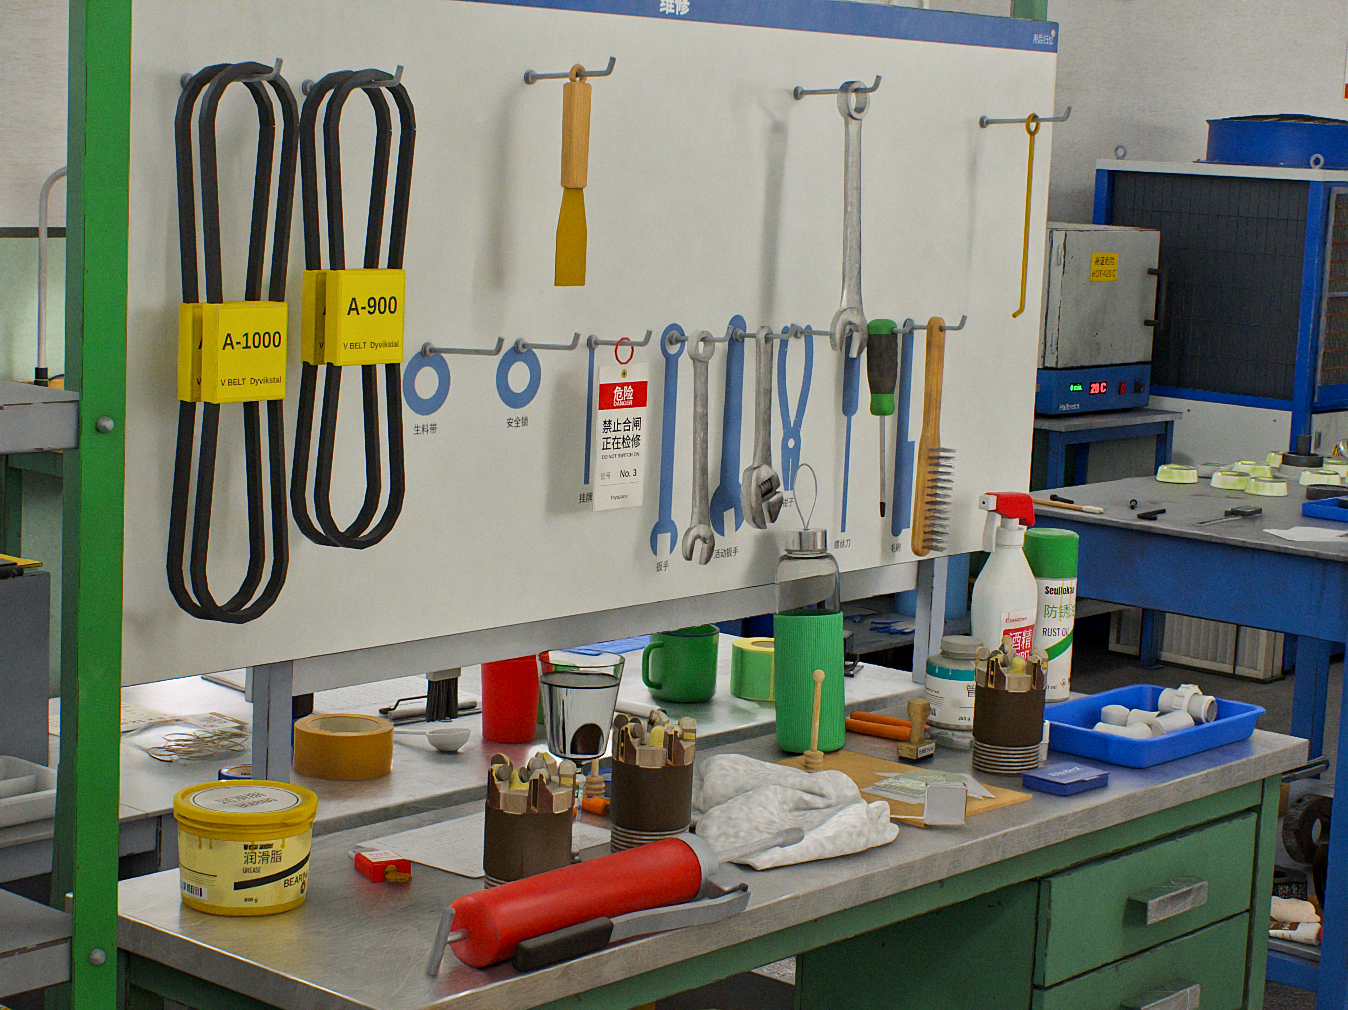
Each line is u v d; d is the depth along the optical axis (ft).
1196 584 14.006
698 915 7.214
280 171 7.147
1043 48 10.214
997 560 10.035
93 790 5.830
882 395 9.444
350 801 8.881
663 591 8.936
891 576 11.014
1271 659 24.120
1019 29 10.078
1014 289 10.275
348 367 7.747
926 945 9.120
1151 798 9.042
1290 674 24.525
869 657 23.990
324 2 7.504
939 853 8.117
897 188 9.629
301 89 7.481
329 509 7.382
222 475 7.445
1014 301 10.285
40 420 5.615
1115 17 25.688
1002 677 9.021
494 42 8.022
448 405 8.071
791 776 8.276
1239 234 24.382
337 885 7.465
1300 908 14.223
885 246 9.619
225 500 7.465
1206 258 24.624
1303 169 23.806
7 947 5.762
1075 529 14.473
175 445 7.307
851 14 9.300
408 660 8.984
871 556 9.797
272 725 8.454
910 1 23.210
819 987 9.446
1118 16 25.725
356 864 7.598
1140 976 9.288
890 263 9.655
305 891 7.276
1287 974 13.831
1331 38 28.955
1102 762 9.350
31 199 16.667
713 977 7.468
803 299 9.302
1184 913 9.467
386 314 7.438
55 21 16.633
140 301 7.156
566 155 8.022
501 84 8.066
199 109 7.222
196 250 7.043
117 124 5.653
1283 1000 15.150
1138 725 9.435
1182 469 15.780
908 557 9.973
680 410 8.883
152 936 7.037
